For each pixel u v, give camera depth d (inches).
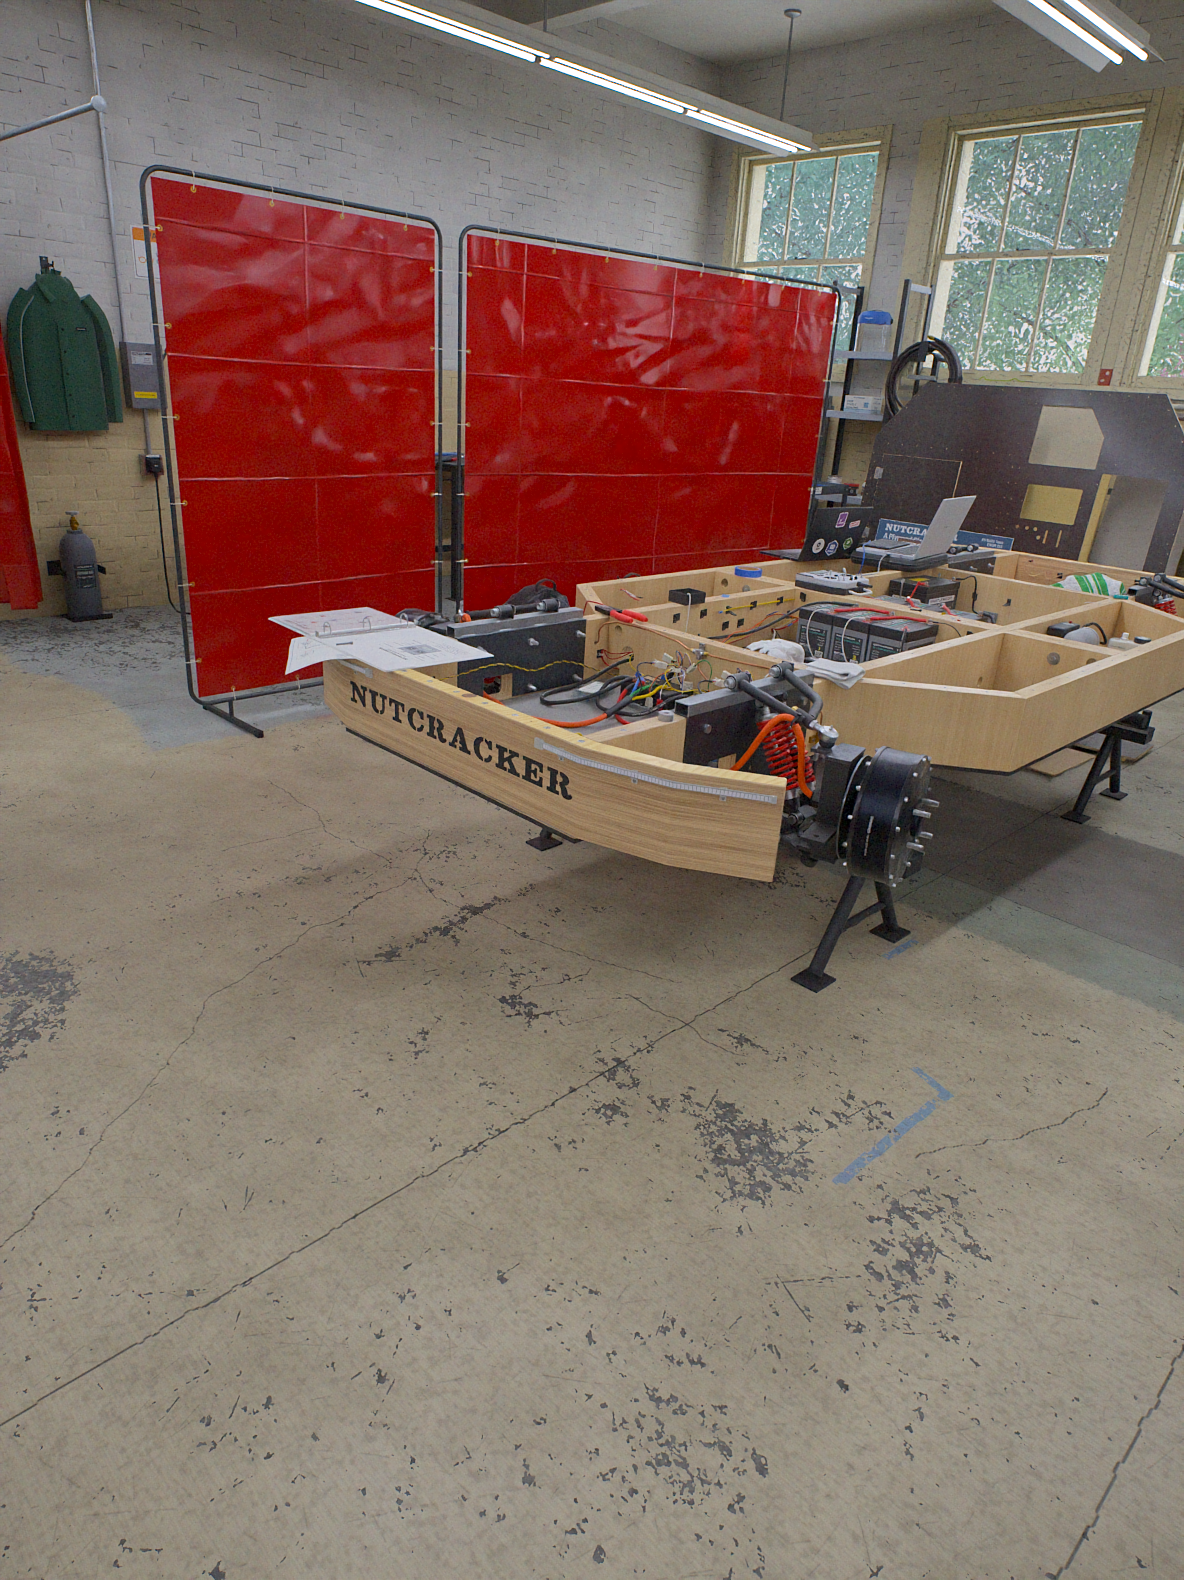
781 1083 85.67
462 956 101.29
